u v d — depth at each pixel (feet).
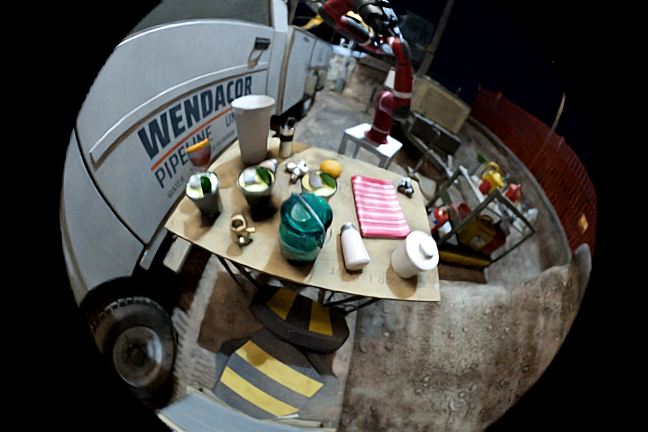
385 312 2.895
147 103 0.735
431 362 1.620
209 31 0.839
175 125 1.373
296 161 1.875
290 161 1.852
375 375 2.053
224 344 2.008
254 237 1.206
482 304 1.613
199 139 2.001
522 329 0.637
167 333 1.455
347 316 3.256
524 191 4.269
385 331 2.644
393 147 3.821
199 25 0.604
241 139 1.450
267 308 1.893
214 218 1.199
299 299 2.725
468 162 8.547
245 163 1.673
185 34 0.548
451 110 6.182
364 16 0.688
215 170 1.513
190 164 1.998
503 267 4.455
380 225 1.530
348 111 11.425
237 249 1.110
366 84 13.704
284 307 2.120
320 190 1.235
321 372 1.928
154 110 0.902
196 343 1.949
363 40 1.487
